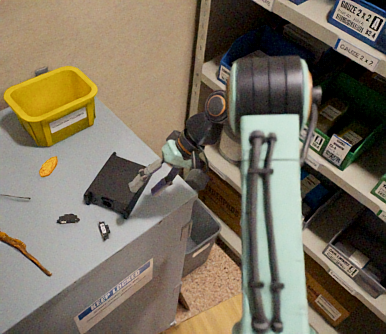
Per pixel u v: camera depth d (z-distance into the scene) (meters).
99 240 0.751
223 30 1.379
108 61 1.105
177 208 0.810
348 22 0.879
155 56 1.223
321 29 0.914
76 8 0.937
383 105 1.136
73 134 0.911
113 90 1.191
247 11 1.407
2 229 0.752
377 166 1.127
